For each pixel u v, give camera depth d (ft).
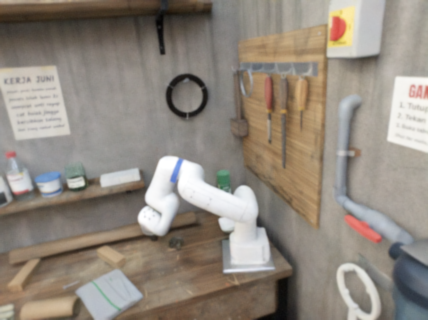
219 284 3.225
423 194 1.761
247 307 3.377
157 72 4.033
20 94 3.655
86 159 4.142
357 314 2.428
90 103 3.920
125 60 3.871
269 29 3.258
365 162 2.185
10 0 2.808
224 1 3.975
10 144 3.807
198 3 3.479
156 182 3.204
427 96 1.621
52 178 3.659
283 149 3.113
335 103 2.400
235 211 2.907
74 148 4.048
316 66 2.461
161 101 4.175
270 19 3.196
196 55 4.105
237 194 3.212
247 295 3.314
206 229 4.284
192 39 4.021
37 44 3.539
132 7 3.131
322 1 2.332
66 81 3.755
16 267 3.811
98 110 3.977
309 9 2.510
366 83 2.042
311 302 3.400
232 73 4.331
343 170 2.288
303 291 3.554
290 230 3.625
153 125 4.254
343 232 2.591
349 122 2.157
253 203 3.004
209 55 4.154
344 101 2.117
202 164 4.669
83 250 4.040
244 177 4.962
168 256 3.764
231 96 4.441
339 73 2.290
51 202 3.648
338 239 2.681
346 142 2.208
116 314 2.919
